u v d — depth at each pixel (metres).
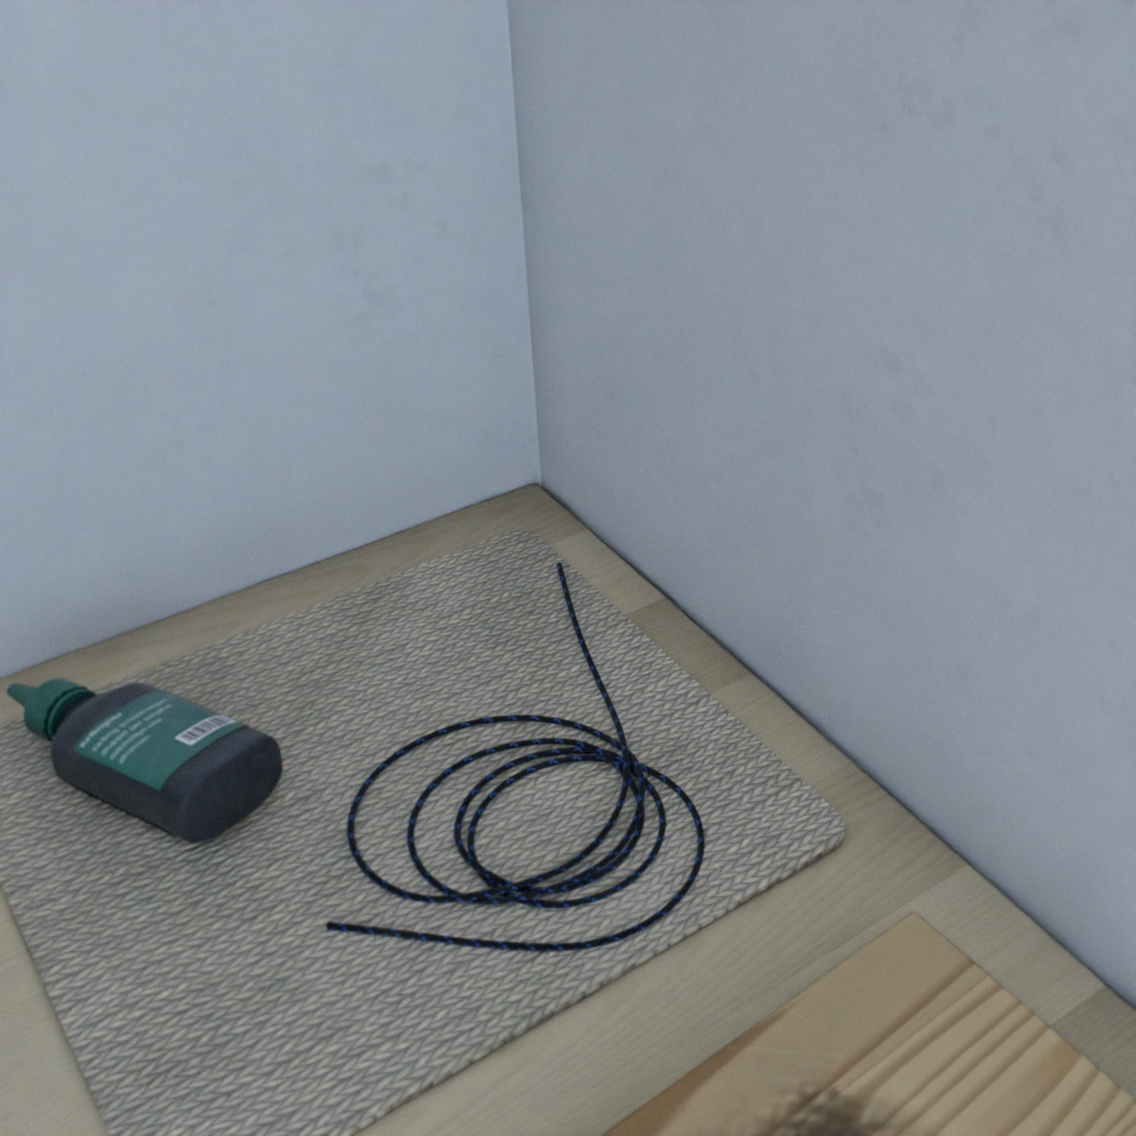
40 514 0.655
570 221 0.711
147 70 0.611
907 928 0.543
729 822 0.604
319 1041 0.513
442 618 0.711
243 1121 0.487
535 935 0.554
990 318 0.500
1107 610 0.495
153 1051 0.508
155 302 0.650
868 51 0.509
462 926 0.556
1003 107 0.467
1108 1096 0.487
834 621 0.629
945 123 0.490
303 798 0.609
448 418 0.769
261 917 0.557
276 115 0.652
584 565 0.755
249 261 0.670
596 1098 0.501
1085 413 0.477
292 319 0.694
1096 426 0.475
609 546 0.779
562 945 0.547
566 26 0.663
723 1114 0.477
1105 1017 0.534
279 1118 0.488
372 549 0.761
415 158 0.701
